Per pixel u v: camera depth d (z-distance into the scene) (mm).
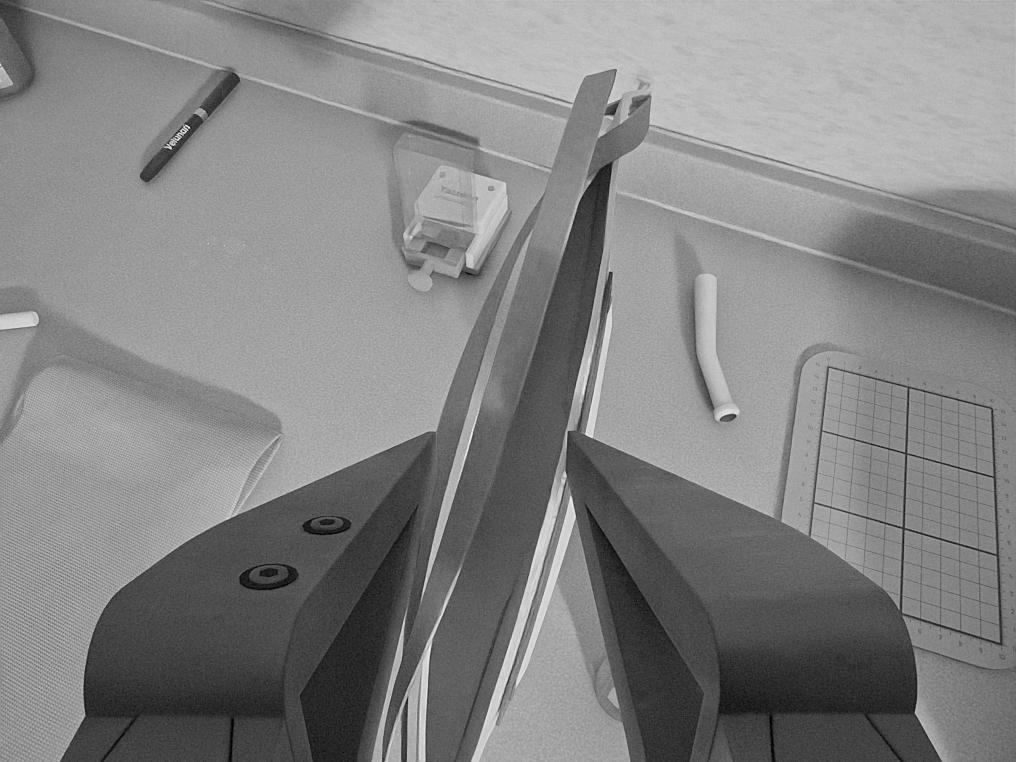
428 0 526
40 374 443
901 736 67
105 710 69
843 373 464
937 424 443
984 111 421
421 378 466
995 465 428
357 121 609
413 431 444
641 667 106
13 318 481
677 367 470
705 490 105
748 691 69
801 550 83
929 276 500
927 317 492
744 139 503
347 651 108
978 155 442
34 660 367
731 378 465
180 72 648
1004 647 371
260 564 80
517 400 111
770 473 428
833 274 514
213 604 71
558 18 492
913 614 380
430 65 565
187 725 68
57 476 423
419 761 143
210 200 557
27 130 604
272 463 433
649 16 464
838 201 486
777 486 424
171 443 424
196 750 66
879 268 513
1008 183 448
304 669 74
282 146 592
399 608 118
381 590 116
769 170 501
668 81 493
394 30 560
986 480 422
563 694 361
